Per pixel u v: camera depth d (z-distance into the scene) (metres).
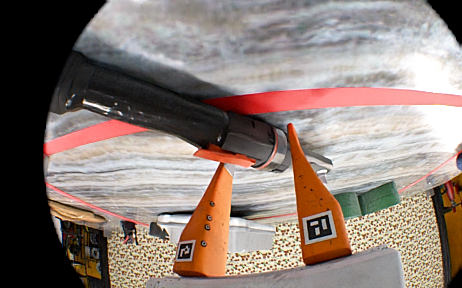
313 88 0.138
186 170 0.236
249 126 0.139
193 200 0.361
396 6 0.074
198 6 0.073
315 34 0.097
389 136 0.221
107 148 0.164
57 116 0.103
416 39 0.094
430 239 0.803
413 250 0.789
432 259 0.752
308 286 0.057
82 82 0.068
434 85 0.136
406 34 0.092
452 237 4.247
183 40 0.089
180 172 0.239
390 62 0.115
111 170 0.208
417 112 0.176
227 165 0.152
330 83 0.134
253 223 0.454
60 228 1.563
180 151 0.193
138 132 0.153
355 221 0.875
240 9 0.079
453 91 0.142
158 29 0.079
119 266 0.756
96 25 0.061
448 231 4.496
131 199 0.325
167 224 0.428
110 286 0.692
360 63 0.117
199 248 0.095
